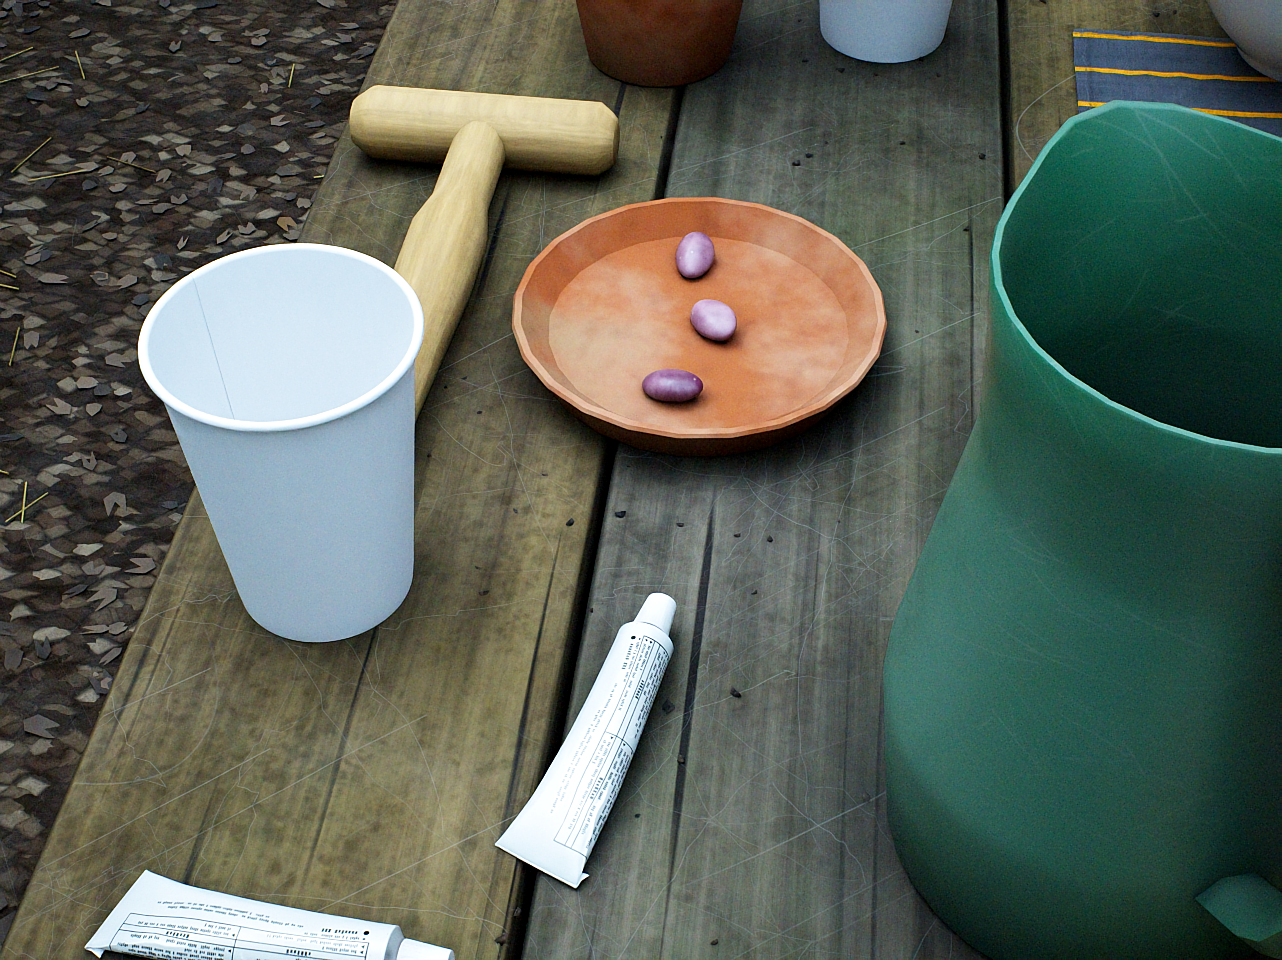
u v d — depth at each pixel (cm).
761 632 61.1
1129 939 48.3
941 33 86.2
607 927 53.1
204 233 217.6
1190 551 39.6
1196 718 42.8
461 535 64.2
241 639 60.9
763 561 63.3
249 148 229.7
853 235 76.5
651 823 55.7
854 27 84.9
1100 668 42.8
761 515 64.9
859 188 78.8
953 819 48.5
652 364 69.1
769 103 83.5
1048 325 47.1
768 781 56.8
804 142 81.3
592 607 62.0
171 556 63.6
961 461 47.0
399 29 88.2
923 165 80.0
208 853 54.9
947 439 67.7
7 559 180.1
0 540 181.9
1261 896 44.9
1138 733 43.4
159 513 184.6
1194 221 46.3
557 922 53.2
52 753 163.5
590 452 67.2
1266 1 78.6
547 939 52.8
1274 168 44.9
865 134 81.7
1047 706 44.3
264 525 56.0
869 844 55.1
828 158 80.4
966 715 46.6
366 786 56.6
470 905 53.6
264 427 52.0
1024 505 42.3
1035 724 44.8
